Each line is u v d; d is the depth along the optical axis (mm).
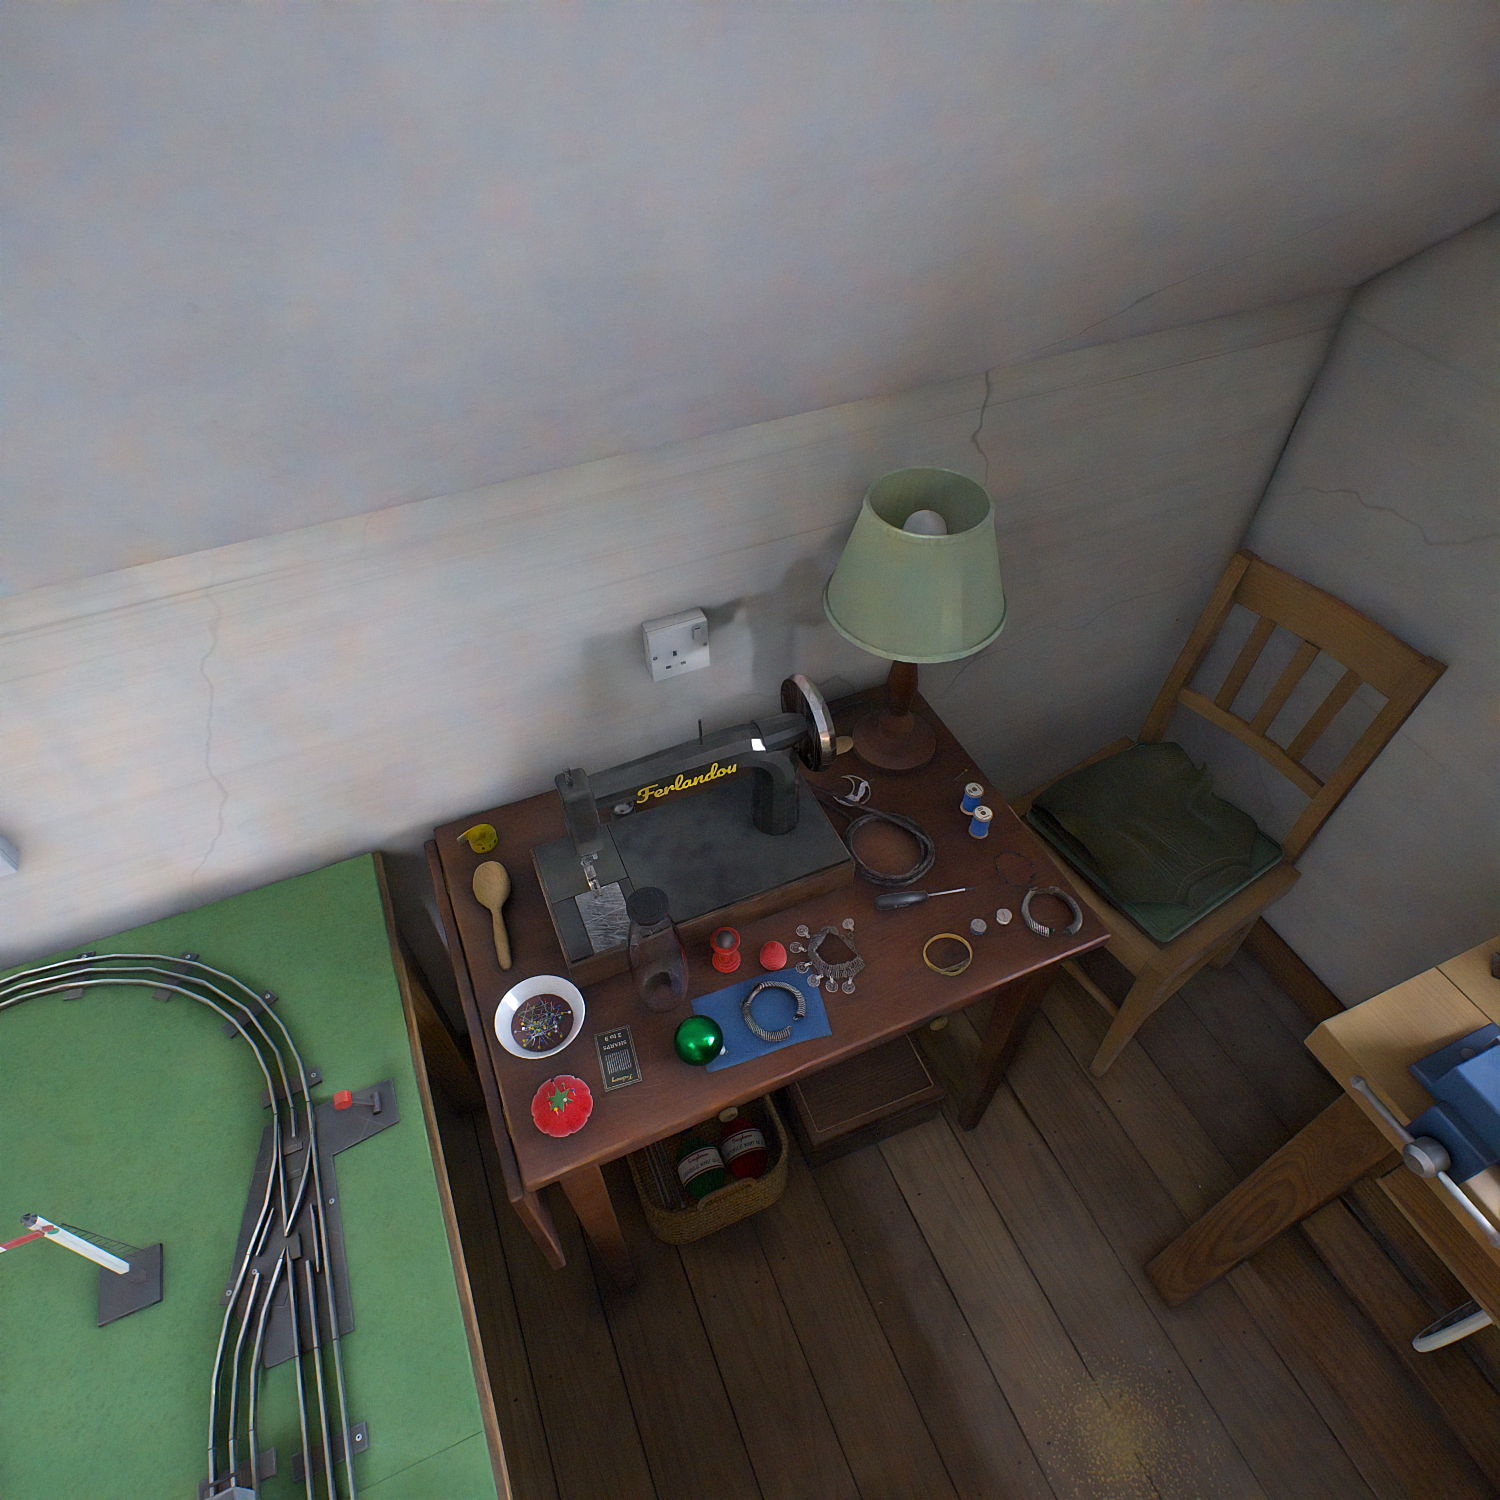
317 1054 1150
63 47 334
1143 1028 1945
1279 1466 1459
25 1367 934
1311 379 1516
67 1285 983
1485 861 1500
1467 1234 979
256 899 1302
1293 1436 1484
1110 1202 1719
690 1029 1103
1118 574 1669
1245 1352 1561
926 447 1291
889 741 1442
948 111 558
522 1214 1094
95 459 685
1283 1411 1506
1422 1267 1464
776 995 1195
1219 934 1604
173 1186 1048
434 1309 965
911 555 1121
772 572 1335
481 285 599
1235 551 1767
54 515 769
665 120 484
